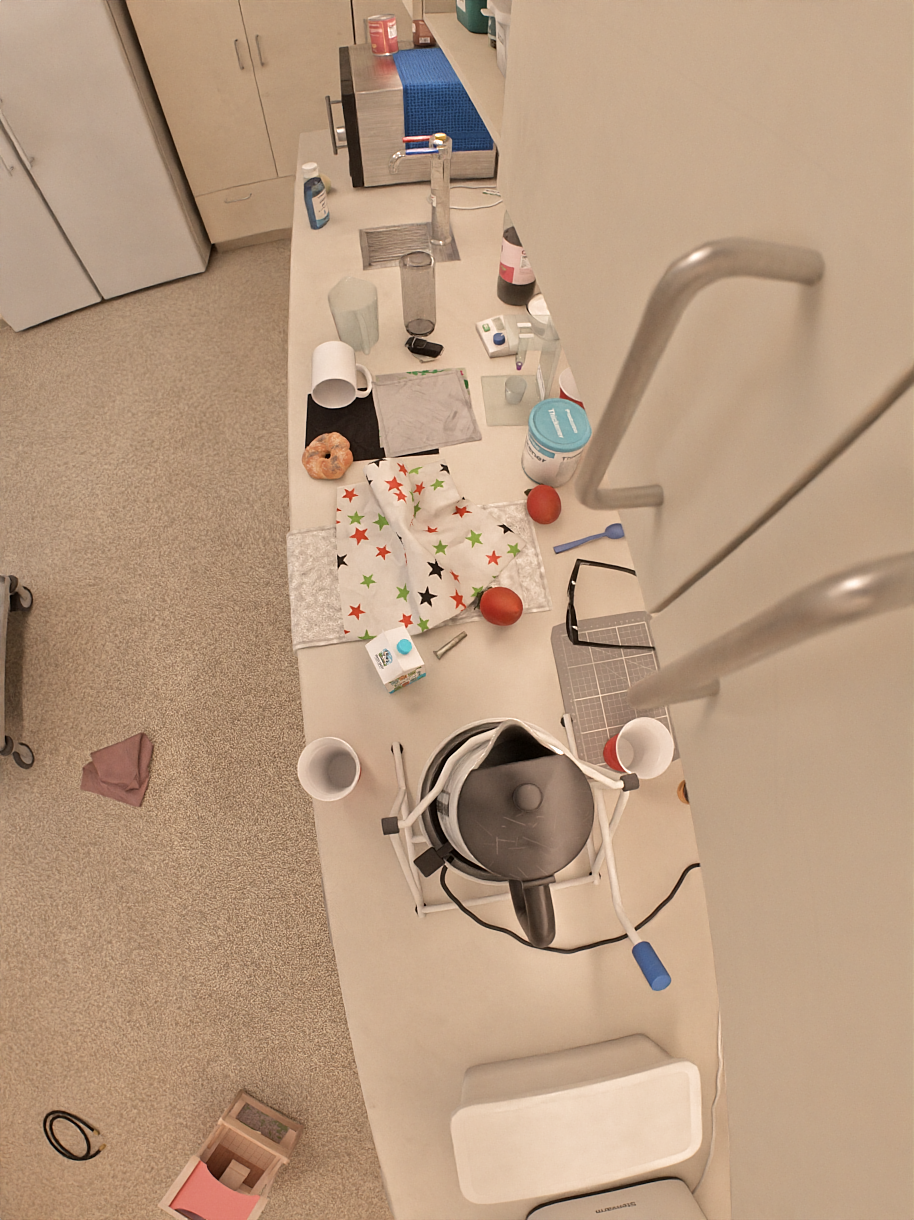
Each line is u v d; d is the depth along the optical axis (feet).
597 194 0.697
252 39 4.280
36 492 6.198
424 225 3.629
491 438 2.977
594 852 2.269
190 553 5.925
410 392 3.064
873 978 0.351
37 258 5.962
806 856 0.475
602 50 0.517
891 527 0.337
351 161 3.505
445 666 2.574
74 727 5.257
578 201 0.772
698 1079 1.573
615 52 0.490
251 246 7.728
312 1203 3.663
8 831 4.831
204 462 6.313
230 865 4.893
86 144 4.616
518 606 2.429
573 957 2.160
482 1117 1.547
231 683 5.472
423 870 1.865
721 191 0.423
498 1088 1.720
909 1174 0.234
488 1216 1.691
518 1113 1.552
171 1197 2.692
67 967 4.399
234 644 5.604
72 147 4.568
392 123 3.224
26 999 4.206
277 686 5.476
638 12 0.404
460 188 3.834
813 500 0.426
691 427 0.619
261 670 5.524
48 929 4.518
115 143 4.776
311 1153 3.899
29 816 4.909
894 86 0.189
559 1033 2.041
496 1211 1.702
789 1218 0.378
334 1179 3.795
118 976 4.428
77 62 3.524
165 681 5.457
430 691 2.536
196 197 6.406
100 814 4.978
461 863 1.997
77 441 6.451
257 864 4.910
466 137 3.413
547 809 1.378
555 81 0.694
